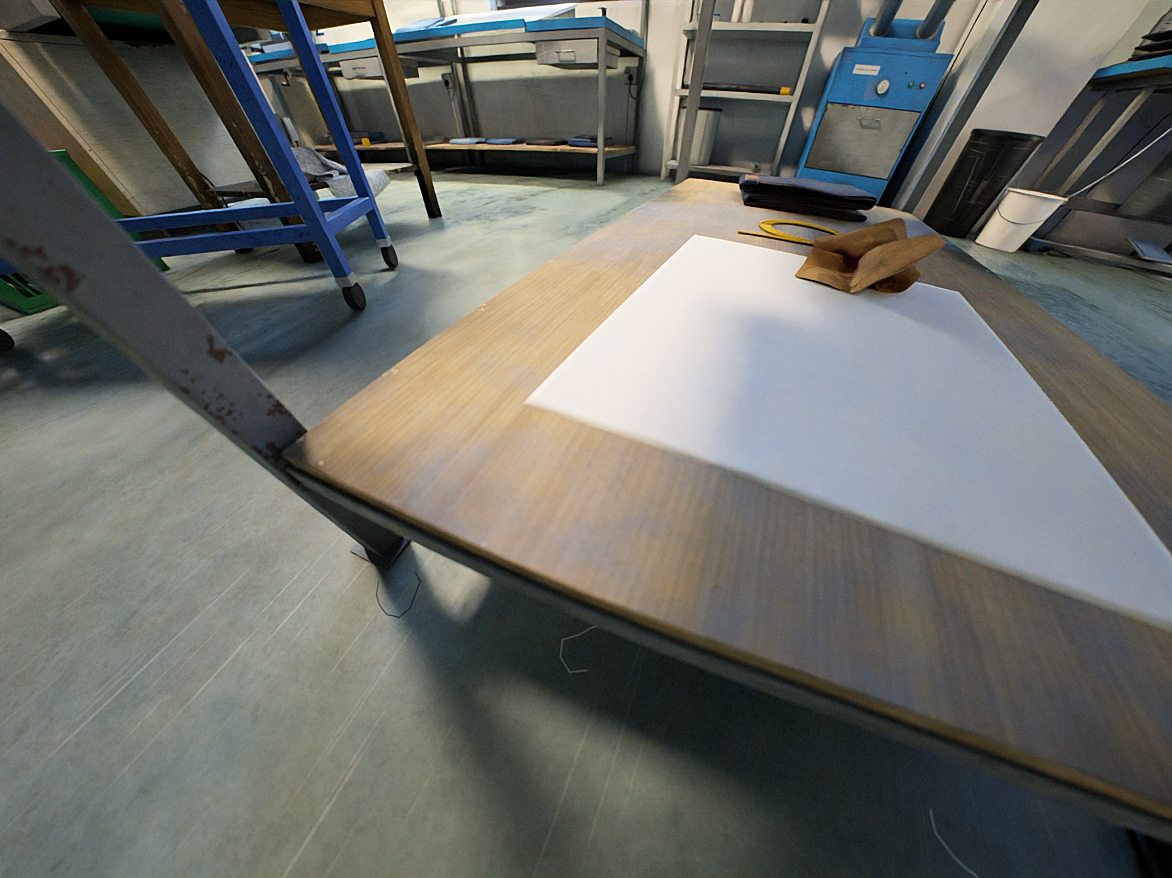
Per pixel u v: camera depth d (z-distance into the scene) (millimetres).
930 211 1748
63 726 253
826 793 248
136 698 271
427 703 287
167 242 608
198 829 220
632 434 243
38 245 115
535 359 306
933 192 1806
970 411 278
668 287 428
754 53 1888
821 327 373
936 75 1424
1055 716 129
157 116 872
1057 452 246
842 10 1631
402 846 223
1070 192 1759
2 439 491
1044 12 1228
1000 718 129
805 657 148
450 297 857
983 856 219
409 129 1210
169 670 288
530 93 2464
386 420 249
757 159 2287
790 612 163
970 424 266
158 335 156
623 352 316
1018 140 1351
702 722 284
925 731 141
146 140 1094
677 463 227
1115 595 165
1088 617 158
